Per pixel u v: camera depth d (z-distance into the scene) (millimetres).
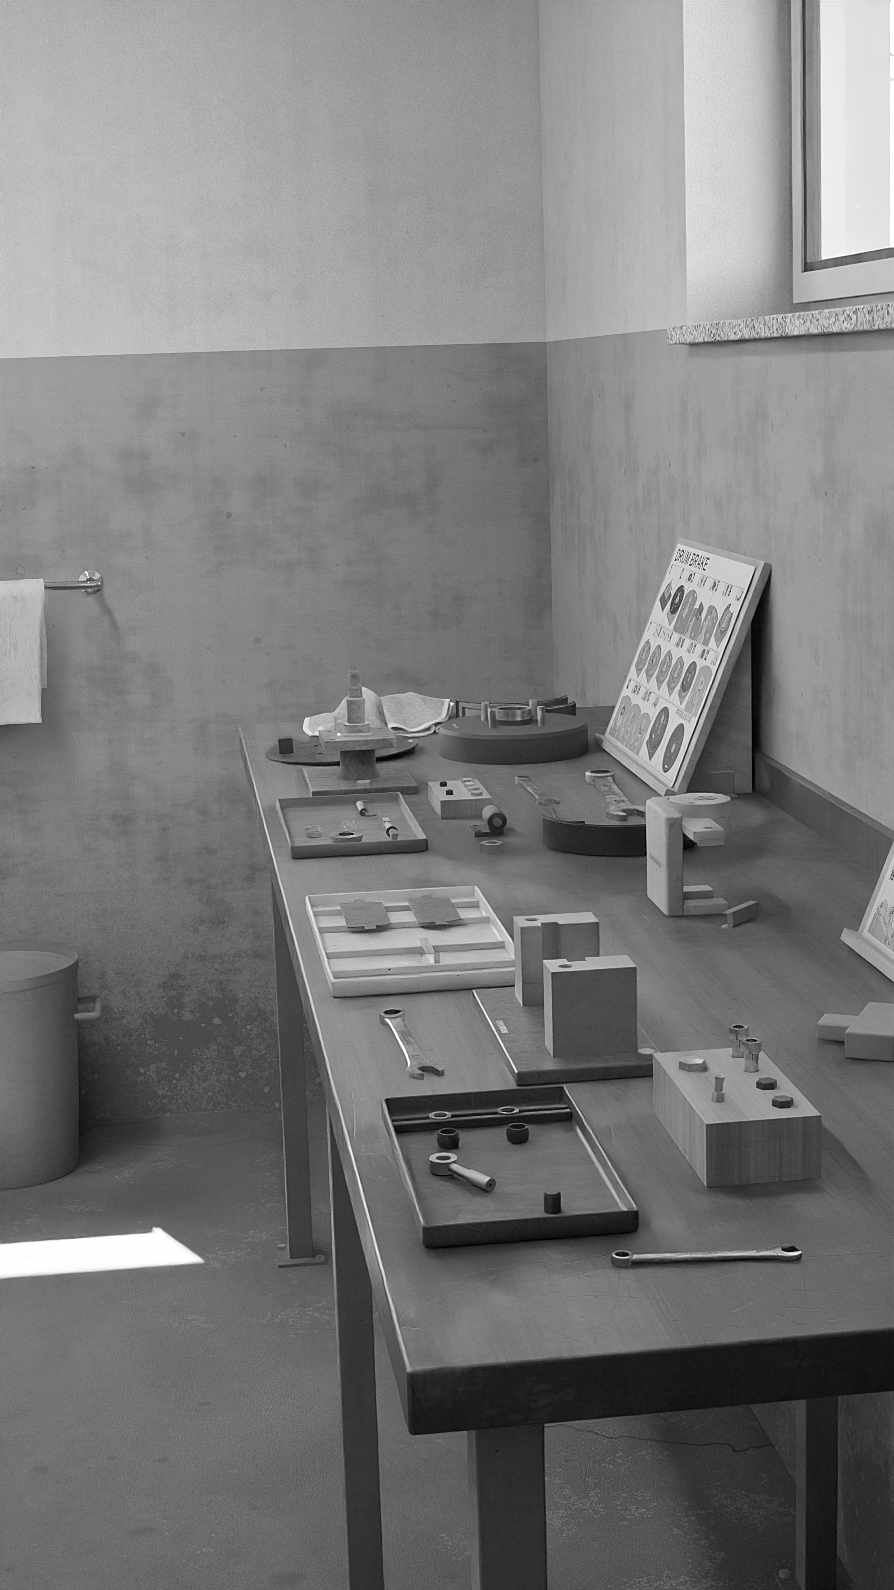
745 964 2037
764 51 3086
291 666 4312
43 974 4235
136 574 4241
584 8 3727
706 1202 1459
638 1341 1252
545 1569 1279
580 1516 2827
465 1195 1477
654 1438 3029
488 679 4368
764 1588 2643
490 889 2366
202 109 4102
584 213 3826
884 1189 1471
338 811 2802
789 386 2655
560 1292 1323
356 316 4207
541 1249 1389
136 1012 4396
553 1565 2711
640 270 3419
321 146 4142
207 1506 2880
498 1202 1462
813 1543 2599
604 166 3640
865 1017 1784
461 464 4284
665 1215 1438
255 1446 3041
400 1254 1388
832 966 2021
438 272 4213
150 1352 3349
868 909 2087
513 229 4216
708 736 2833
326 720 3414
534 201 4212
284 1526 2824
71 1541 2801
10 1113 4017
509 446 4290
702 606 2973
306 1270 3643
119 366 4167
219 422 4210
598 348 3772
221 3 4072
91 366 4160
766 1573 2676
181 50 4078
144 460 4204
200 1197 3985
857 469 2416
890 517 2315
